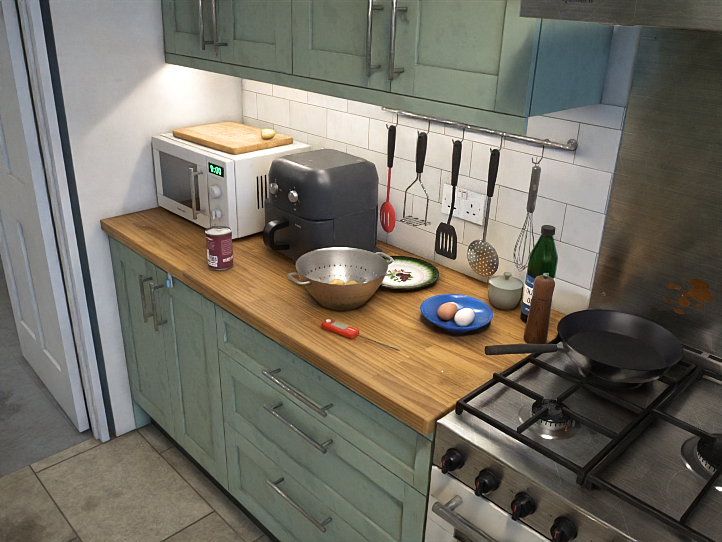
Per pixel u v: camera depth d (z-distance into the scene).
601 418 1.265
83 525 2.123
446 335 1.542
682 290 1.425
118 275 2.274
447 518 1.200
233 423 1.912
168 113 2.262
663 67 1.328
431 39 1.364
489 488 1.157
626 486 1.091
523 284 1.659
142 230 2.122
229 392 1.875
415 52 1.396
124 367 2.467
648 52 1.341
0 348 3.116
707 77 1.272
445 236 1.781
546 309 1.470
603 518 1.023
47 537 2.070
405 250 2.026
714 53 1.251
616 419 1.264
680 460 1.155
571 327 1.475
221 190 1.982
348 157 1.885
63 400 2.624
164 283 2.003
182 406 2.182
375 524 1.513
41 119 2.003
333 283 1.704
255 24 1.787
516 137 1.576
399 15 1.399
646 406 1.306
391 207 1.918
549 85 1.270
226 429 1.960
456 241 1.757
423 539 1.391
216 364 1.888
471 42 1.294
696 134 1.316
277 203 1.860
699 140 1.315
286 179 1.799
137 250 2.036
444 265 1.922
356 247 1.888
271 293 1.721
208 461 2.133
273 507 1.888
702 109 1.295
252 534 2.115
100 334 2.350
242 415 1.872
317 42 1.624
